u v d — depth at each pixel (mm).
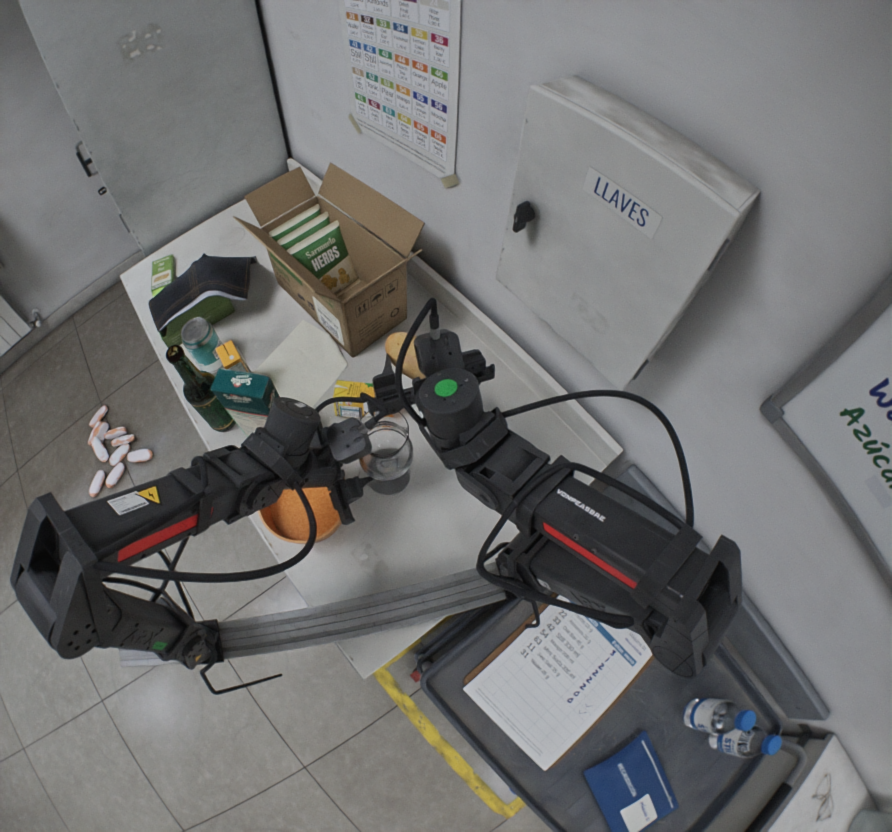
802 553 454
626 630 659
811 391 352
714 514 605
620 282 446
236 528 1649
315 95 865
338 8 606
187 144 935
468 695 640
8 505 1707
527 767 572
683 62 287
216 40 769
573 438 791
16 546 1614
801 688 501
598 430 736
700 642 278
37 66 1179
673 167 310
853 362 288
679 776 520
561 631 671
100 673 1378
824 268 283
